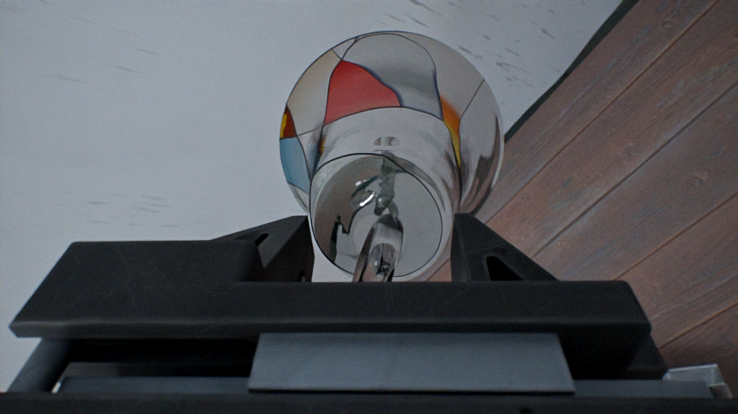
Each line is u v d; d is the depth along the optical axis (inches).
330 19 9.62
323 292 2.51
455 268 4.56
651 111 11.93
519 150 14.79
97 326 2.45
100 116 9.58
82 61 8.50
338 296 2.49
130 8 7.97
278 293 2.52
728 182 10.52
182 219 12.67
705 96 11.05
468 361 2.26
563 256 13.29
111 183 10.95
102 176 10.71
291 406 2.02
